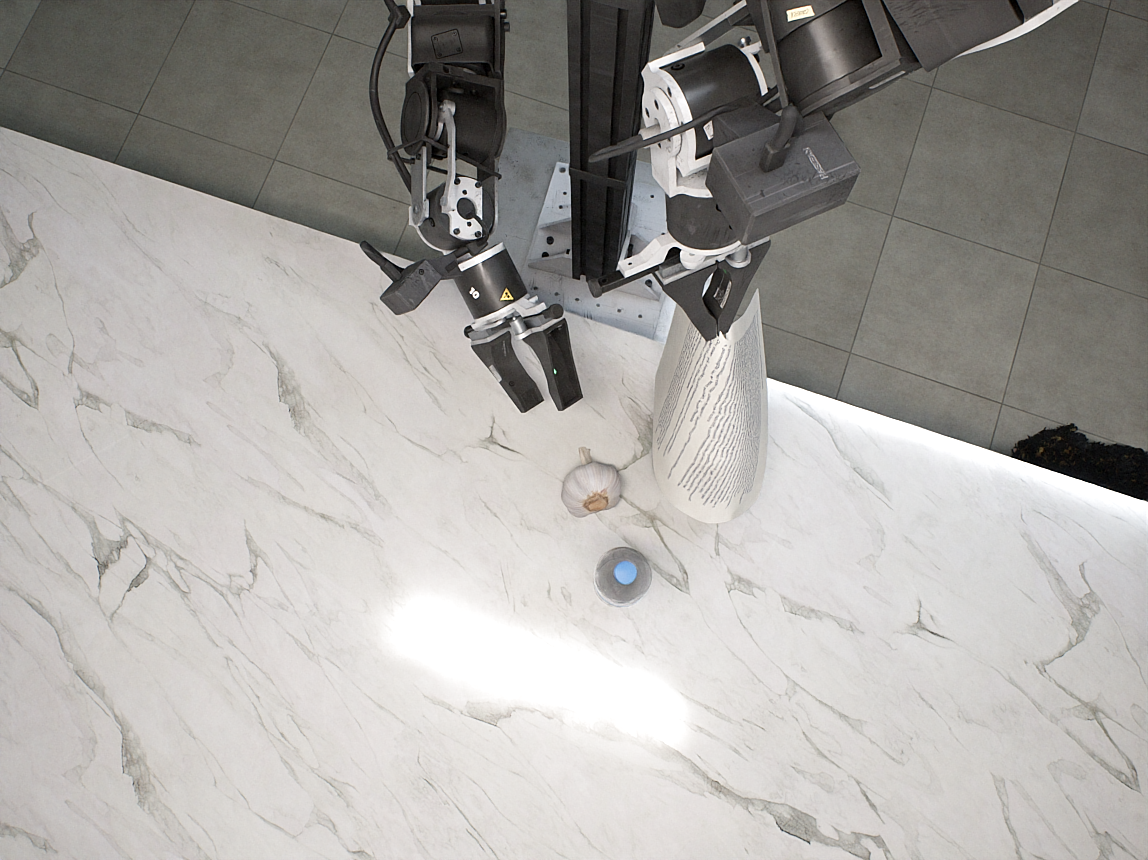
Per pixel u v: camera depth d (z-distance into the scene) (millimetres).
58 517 911
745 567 904
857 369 1739
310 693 878
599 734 872
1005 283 1775
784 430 931
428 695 878
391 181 1813
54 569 901
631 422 933
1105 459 1573
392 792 861
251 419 932
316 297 958
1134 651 889
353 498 916
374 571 902
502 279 812
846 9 459
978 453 927
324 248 969
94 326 951
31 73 1857
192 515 912
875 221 1799
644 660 886
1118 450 1576
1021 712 877
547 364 806
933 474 923
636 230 1277
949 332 1755
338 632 890
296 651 886
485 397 937
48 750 867
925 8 431
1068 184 1817
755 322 795
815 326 1756
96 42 1872
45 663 883
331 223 1795
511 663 885
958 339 1752
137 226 973
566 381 837
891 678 883
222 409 934
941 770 866
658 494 918
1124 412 1724
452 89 827
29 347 946
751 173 475
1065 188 1815
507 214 1292
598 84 798
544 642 889
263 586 898
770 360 1742
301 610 894
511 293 817
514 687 880
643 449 927
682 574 902
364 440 928
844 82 464
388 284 961
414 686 880
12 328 950
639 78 806
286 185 1810
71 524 910
